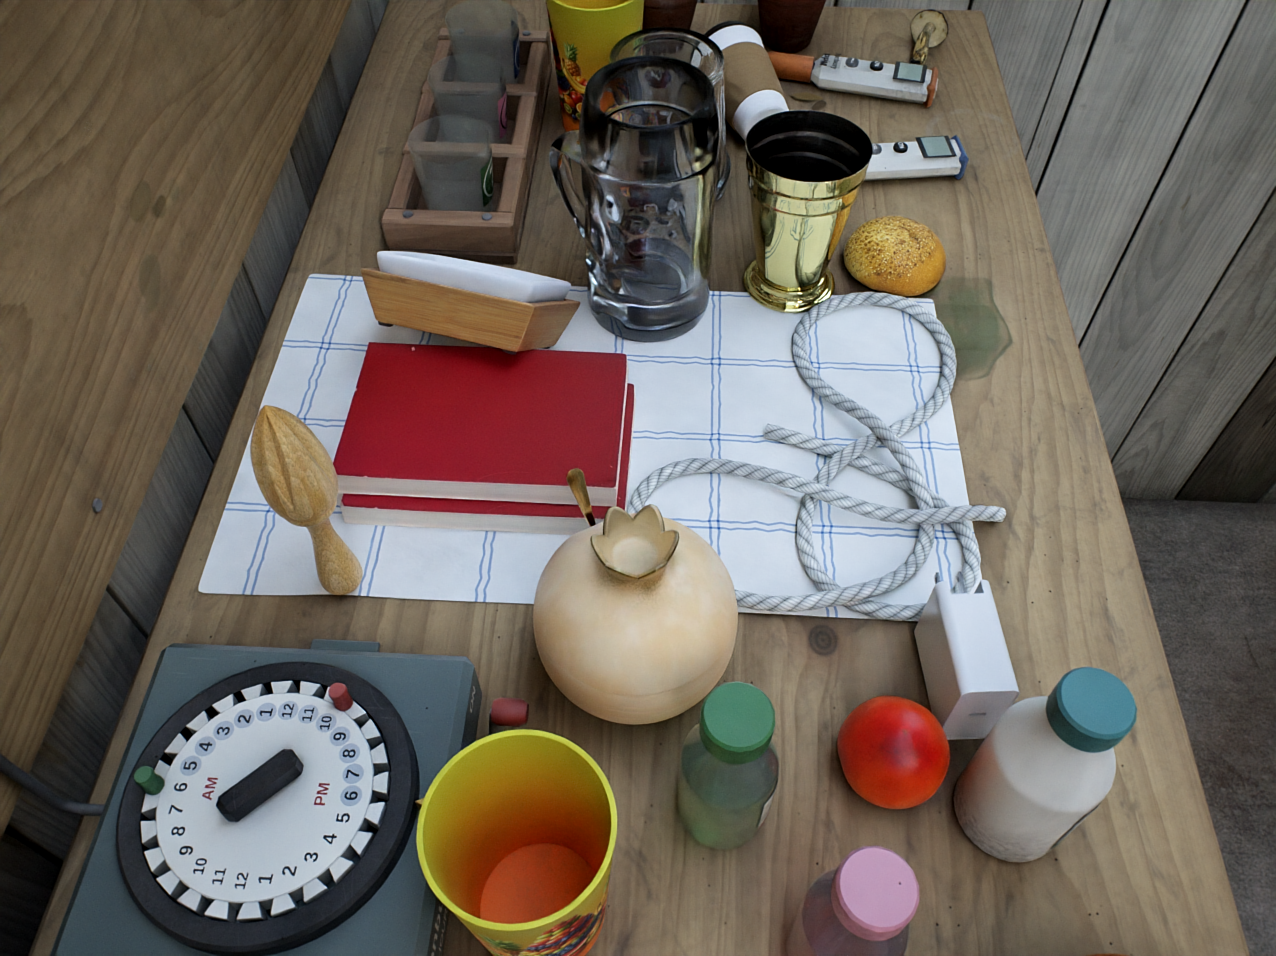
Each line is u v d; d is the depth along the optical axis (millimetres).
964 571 622
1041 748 455
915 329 756
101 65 541
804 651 600
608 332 754
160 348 615
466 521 644
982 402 715
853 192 690
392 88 943
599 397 673
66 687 563
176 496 679
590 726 572
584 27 799
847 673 592
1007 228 825
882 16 1017
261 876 465
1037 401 716
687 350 743
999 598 621
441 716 527
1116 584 627
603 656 502
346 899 461
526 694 584
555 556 539
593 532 532
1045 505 662
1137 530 1707
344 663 545
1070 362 738
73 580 534
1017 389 722
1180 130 1180
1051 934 507
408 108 924
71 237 520
